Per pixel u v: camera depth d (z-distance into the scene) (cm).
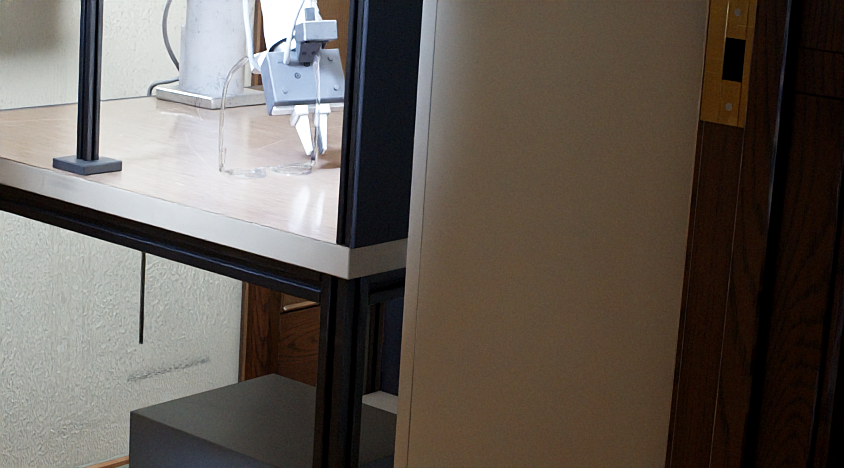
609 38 152.9
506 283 163.6
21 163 210.3
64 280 301.6
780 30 131.0
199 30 260.5
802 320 134.1
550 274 160.2
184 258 195.1
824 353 133.8
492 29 161.2
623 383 156.3
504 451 166.2
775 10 131.1
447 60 165.1
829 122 130.6
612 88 153.3
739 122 135.5
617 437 157.4
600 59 153.8
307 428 252.7
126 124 241.4
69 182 204.8
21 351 297.2
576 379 159.6
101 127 237.8
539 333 161.8
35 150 218.3
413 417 173.3
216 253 192.8
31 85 288.5
